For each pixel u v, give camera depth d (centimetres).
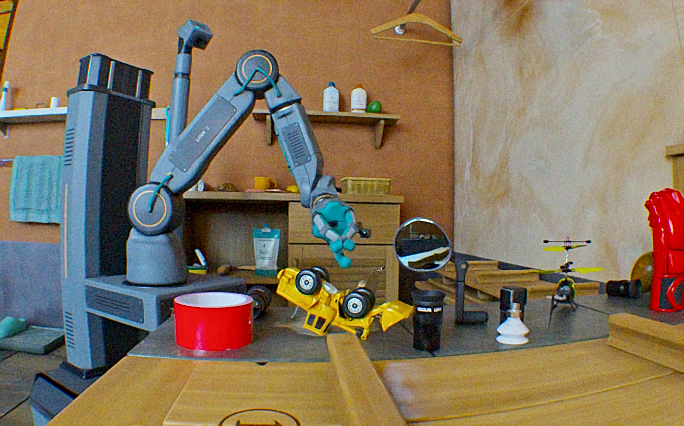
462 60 208.8
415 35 219.4
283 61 208.4
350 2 214.3
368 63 215.1
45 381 82.6
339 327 55.9
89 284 87.5
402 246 58.4
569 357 37.2
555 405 27.0
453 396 29.9
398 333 53.5
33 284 185.2
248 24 205.8
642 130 90.6
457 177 217.0
